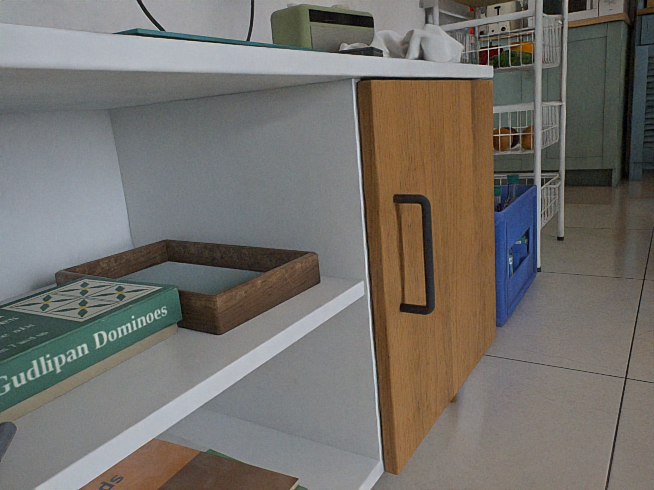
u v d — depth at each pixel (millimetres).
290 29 745
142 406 346
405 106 571
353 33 805
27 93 368
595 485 727
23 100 430
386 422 595
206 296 447
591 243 1860
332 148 543
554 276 1559
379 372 583
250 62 360
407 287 601
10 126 607
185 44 312
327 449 639
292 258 569
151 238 726
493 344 1163
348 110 523
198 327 459
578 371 1021
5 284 611
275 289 502
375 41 717
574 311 1300
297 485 563
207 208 657
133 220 737
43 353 354
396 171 561
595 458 779
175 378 380
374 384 587
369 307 567
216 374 382
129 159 710
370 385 590
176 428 713
